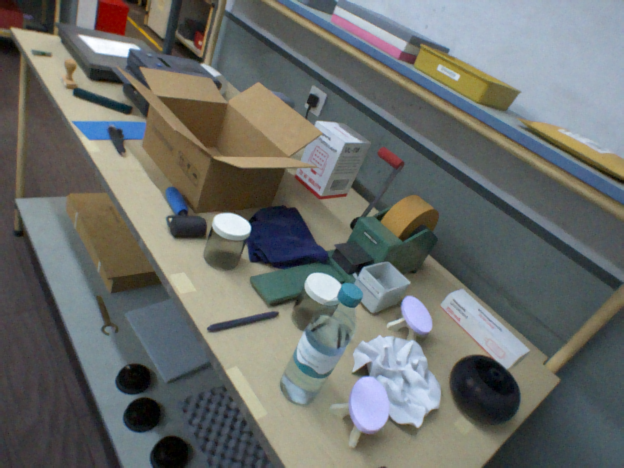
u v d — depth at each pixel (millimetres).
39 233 1639
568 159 736
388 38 1011
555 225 1014
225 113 1214
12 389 1343
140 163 1050
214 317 737
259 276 840
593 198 722
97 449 1296
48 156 2400
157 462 1119
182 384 1352
